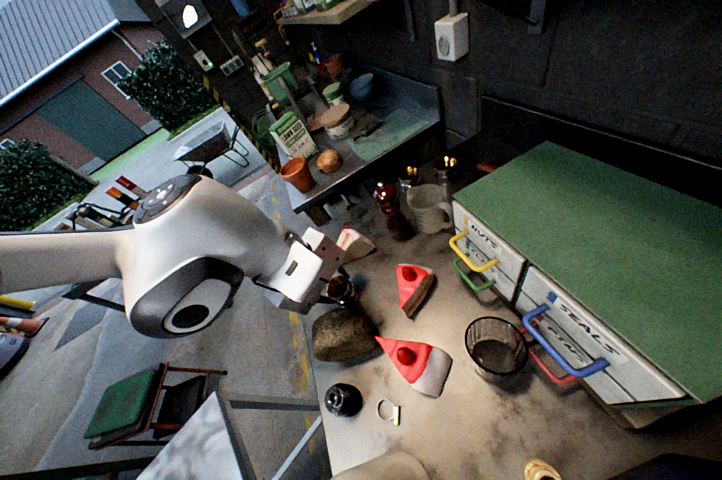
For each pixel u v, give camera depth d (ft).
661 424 0.835
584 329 0.703
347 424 1.213
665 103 1.041
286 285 0.964
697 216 0.685
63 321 9.798
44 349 9.013
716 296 0.578
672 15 0.900
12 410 7.462
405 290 1.305
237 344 5.428
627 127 1.210
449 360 1.155
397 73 3.065
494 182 1.045
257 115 7.869
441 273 1.491
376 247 1.825
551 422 0.941
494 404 1.038
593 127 1.299
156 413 5.191
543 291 0.799
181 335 0.806
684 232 0.676
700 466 0.631
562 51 1.292
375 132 3.096
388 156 2.760
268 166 10.808
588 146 1.361
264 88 5.458
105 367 6.870
